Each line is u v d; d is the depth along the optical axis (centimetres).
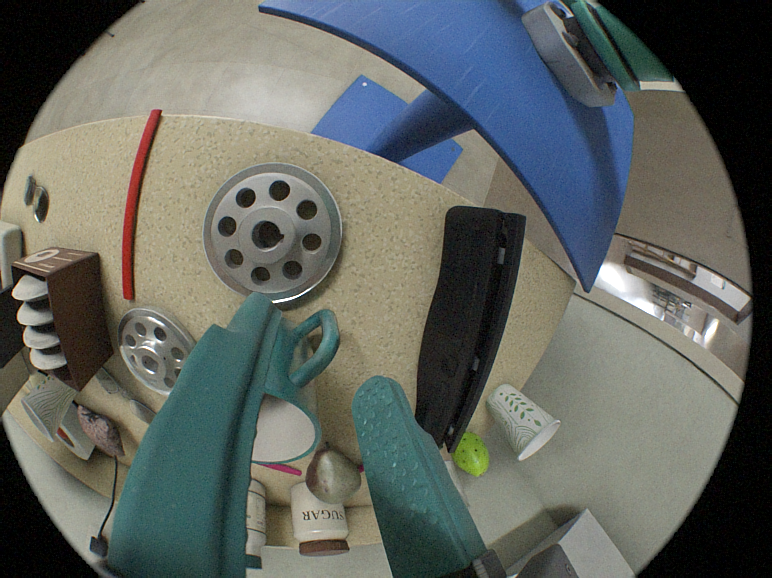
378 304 21.0
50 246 8.1
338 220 16.2
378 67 73.1
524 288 24.8
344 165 15.7
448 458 37.8
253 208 14.3
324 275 17.5
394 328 22.4
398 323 22.3
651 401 26.0
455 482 33.6
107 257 12.5
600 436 38.0
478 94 12.7
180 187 13.0
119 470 19.9
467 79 12.0
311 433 14.0
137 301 15.0
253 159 13.9
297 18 7.5
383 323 21.9
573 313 59.8
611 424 36.1
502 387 30.9
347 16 7.9
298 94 73.0
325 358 12.3
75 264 8.7
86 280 10.6
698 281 73.8
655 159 37.1
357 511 38.4
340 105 78.6
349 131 85.0
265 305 5.8
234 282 16.0
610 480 27.4
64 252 8.7
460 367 20.1
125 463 22.2
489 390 31.0
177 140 11.2
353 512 37.9
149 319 14.9
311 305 19.6
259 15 41.5
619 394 37.1
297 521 24.0
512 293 16.9
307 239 17.4
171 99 53.6
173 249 14.7
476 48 10.4
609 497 24.3
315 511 25.4
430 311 21.6
